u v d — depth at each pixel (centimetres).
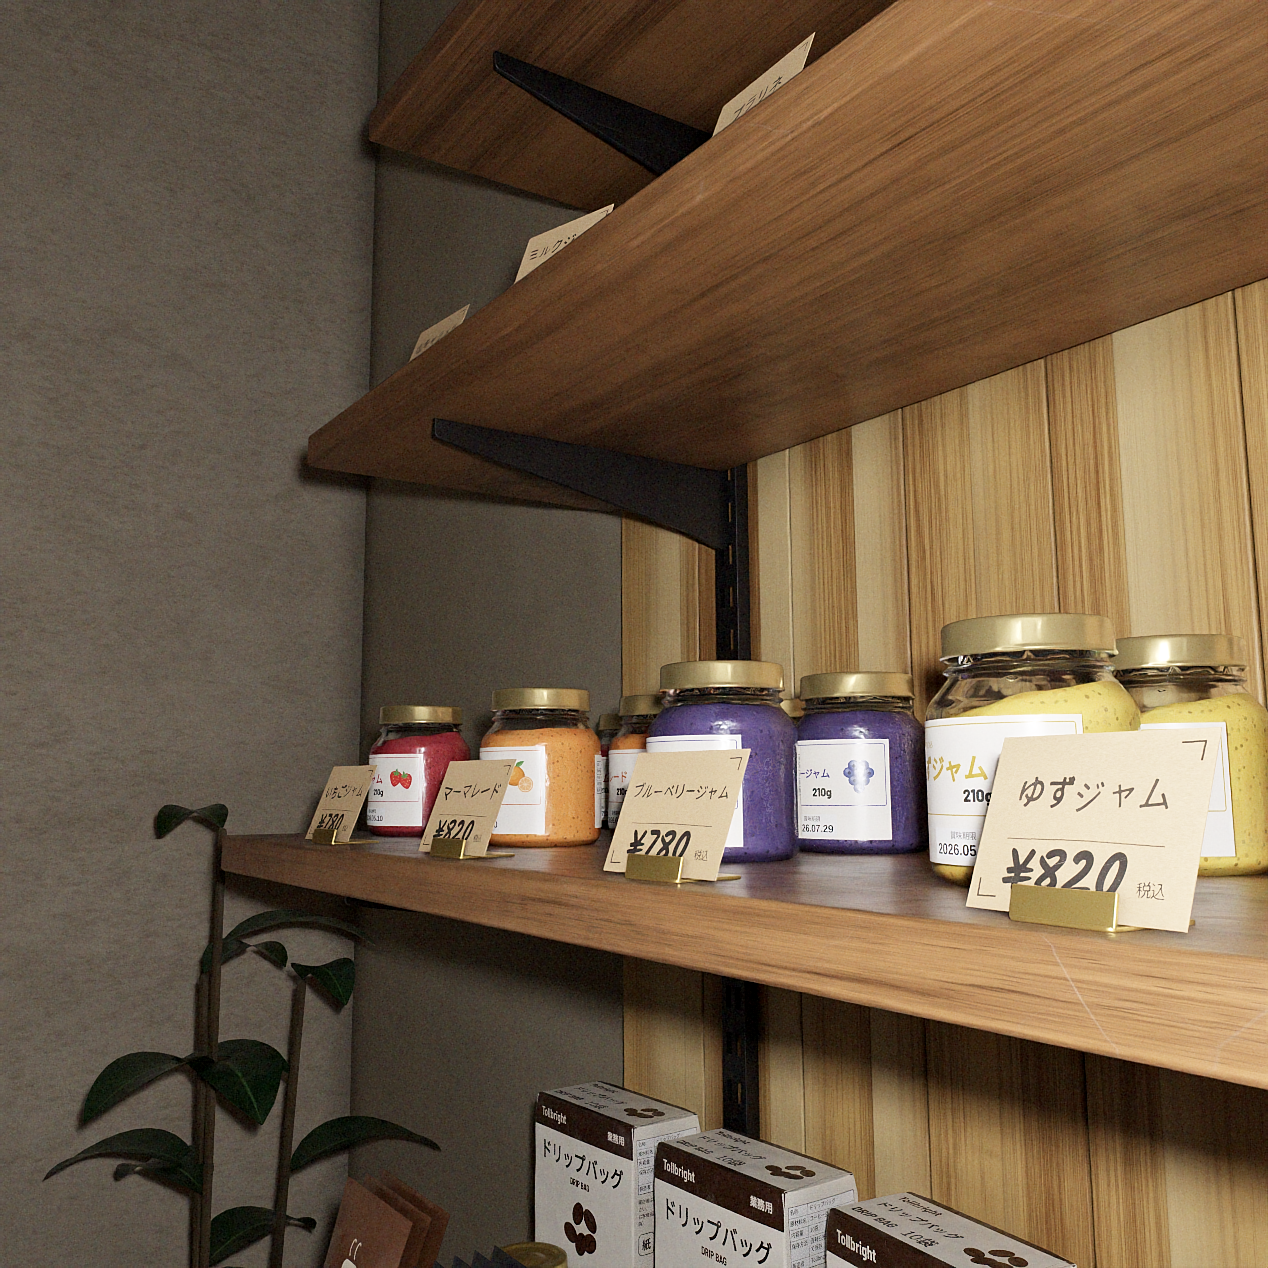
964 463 70.4
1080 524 63.4
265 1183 142.1
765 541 85.3
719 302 57.0
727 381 68.1
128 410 143.6
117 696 139.1
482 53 80.9
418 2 157.1
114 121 146.7
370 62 168.0
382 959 143.7
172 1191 136.2
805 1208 64.8
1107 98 40.1
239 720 146.8
